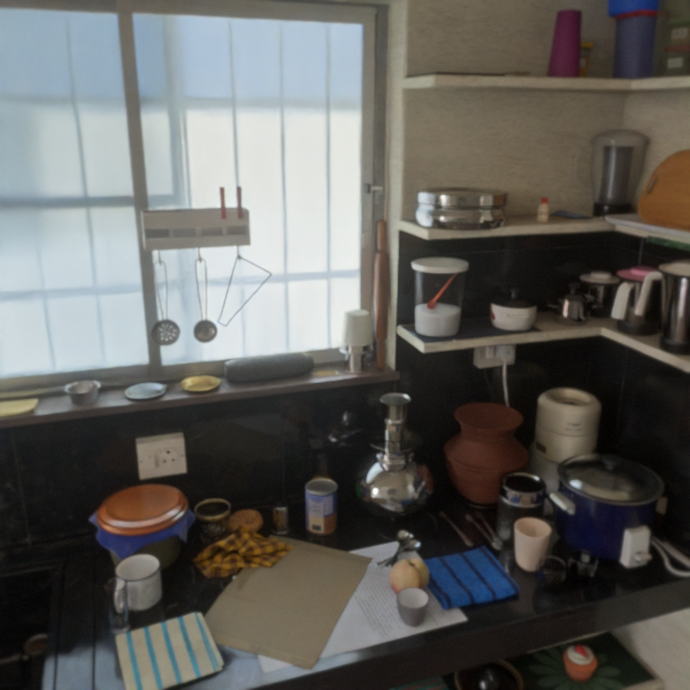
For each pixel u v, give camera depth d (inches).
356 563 61.47
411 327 69.27
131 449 64.62
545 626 56.00
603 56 68.49
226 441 67.53
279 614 55.04
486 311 72.80
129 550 57.75
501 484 63.81
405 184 65.73
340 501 71.68
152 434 64.85
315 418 69.97
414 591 55.12
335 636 52.93
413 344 66.42
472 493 69.04
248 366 67.10
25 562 61.58
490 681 63.70
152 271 64.17
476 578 58.75
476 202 59.31
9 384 64.02
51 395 64.36
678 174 63.79
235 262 63.79
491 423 68.37
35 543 64.34
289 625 53.89
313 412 69.69
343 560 61.83
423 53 62.52
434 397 73.91
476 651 54.28
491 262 71.22
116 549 58.09
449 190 65.65
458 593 56.44
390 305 71.01
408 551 63.17
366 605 56.33
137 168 61.09
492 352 72.79
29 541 64.12
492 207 60.00
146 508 60.17
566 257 74.04
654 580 59.62
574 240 73.74
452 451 69.86
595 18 66.99
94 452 63.54
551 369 77.92
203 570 60.53
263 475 70.00
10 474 61.63
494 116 66.62
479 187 68.37
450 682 65.92
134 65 58.58
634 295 65.73
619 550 59.70
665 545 64.39
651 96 67.38
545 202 65.05
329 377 69.59
